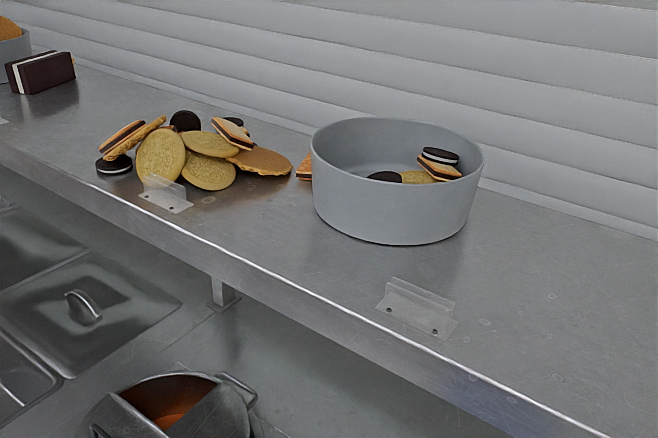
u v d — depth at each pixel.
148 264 1.186
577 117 0.696
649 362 0.403
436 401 0.884
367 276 0.482
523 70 0.712
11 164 0.726
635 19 0.614
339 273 0.484
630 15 0.616
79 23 1.274
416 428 0.834
